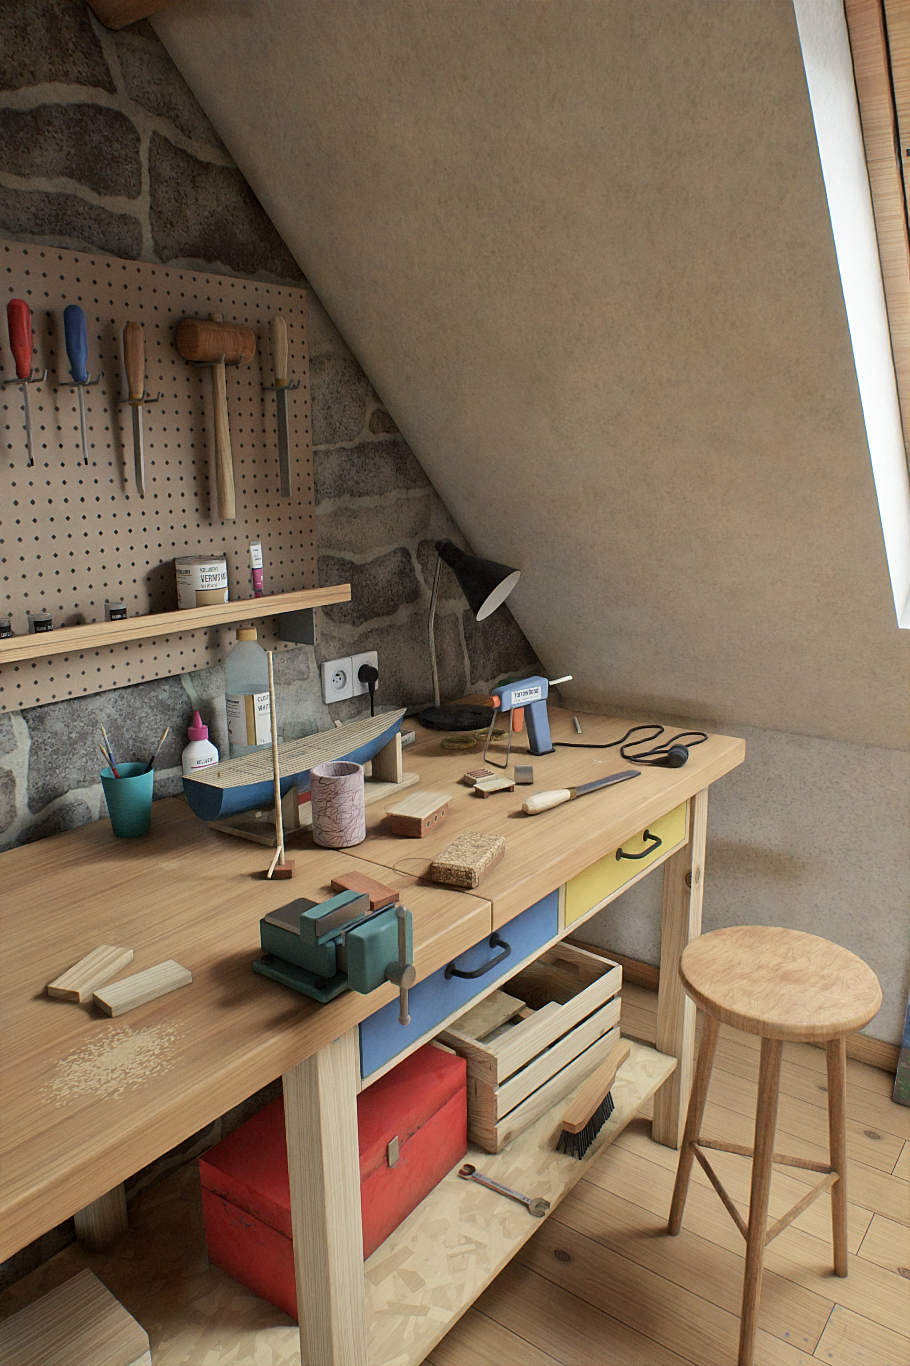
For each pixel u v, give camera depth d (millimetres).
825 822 2215
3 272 1229
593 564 2019
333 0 1229
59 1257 1459
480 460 1898
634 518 1833
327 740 1536
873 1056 2236
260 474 1614
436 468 1986
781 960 1530
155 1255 1463
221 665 1648
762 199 1197
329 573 1828
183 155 1457
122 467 1405
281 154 1480
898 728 2015
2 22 1219
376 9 1214
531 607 2279
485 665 2285
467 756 1748
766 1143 1428
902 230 1310
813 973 1489
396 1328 1334
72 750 1440
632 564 1958
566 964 2721
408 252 1532
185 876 1257
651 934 2564
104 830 1417
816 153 1120
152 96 1402
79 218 1339
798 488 1578
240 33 1331
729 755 1773
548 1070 1756
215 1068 858
